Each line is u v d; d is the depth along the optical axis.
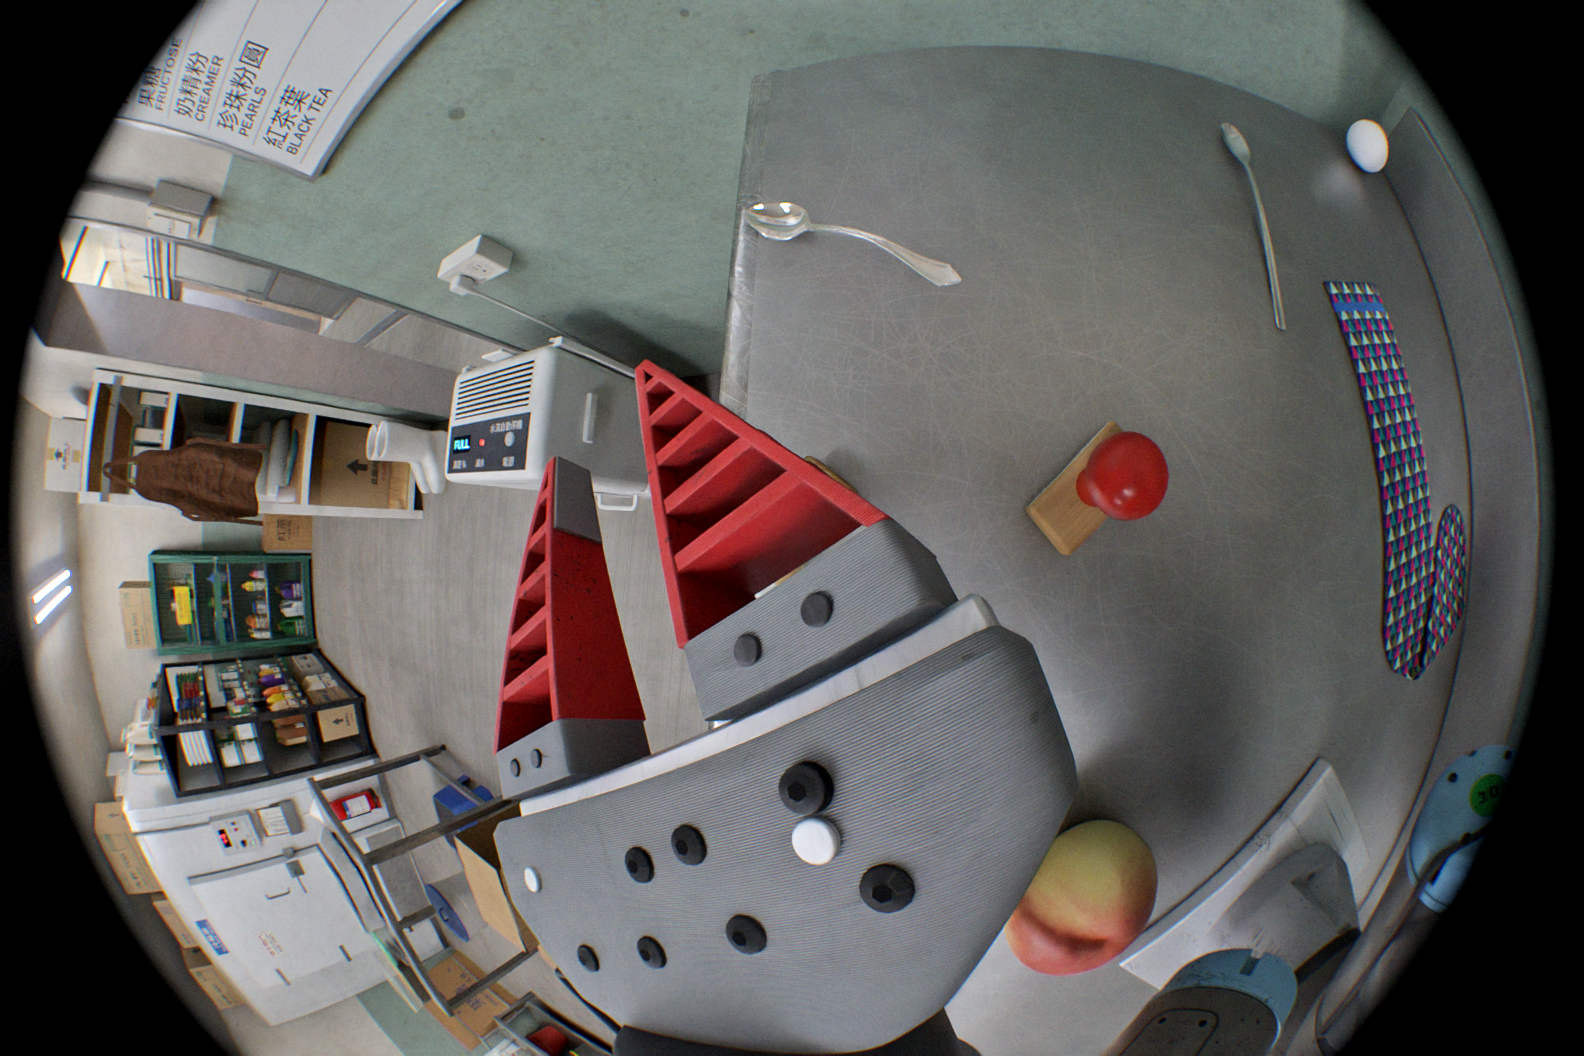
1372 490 0.114
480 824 1.276
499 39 0.200
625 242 0.587
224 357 0.670
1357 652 0.113
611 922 0.053
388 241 0.454
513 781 0.085
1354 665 0.114
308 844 1.362
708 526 0.091
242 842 0.838
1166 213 0.169
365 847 1.746
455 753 1.707
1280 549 0.147
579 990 0.051
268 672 1.928
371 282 0.550
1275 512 0.149
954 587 0.213
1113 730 0.179
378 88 0.183
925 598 0.052
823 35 0.245
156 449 0.538
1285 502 0.146
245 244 0.287
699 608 0.075
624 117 0.340
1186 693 0.165
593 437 0.807
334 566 2.402
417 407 1.526
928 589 0.053
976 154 0.210
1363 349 0.110
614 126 0.351
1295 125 0.103
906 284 0.225
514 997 1.783
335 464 1.474
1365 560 0.116
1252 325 0.152
